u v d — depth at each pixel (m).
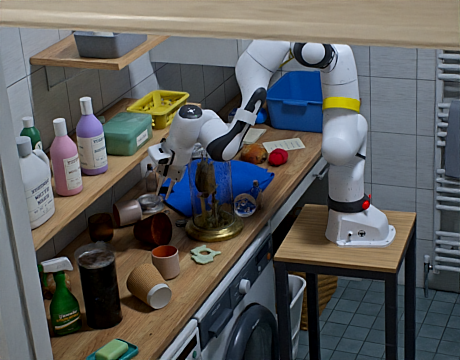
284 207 3.593
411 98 4.260
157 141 3.152
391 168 4.432
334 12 1.090
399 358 4.134
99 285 2.758
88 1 1.203
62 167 2.778
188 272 3.073
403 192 4.458
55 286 2.969
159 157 3.016
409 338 3.552
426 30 1.058
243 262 3.218
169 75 3.860
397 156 4.397
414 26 1.063
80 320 2.816
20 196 2.137
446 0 1.037
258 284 3.373
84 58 2.938
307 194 4.628
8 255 2.132
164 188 3.600
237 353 3.148
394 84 4.264
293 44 2.953
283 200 3.538
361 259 3.115
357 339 4.279
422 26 1.060
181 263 3.127
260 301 3.408
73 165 2.787
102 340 2.764
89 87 3.323
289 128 4.057
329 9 1.091
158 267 3.019
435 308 4.457
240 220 3.319
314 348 3.701
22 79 2.967
